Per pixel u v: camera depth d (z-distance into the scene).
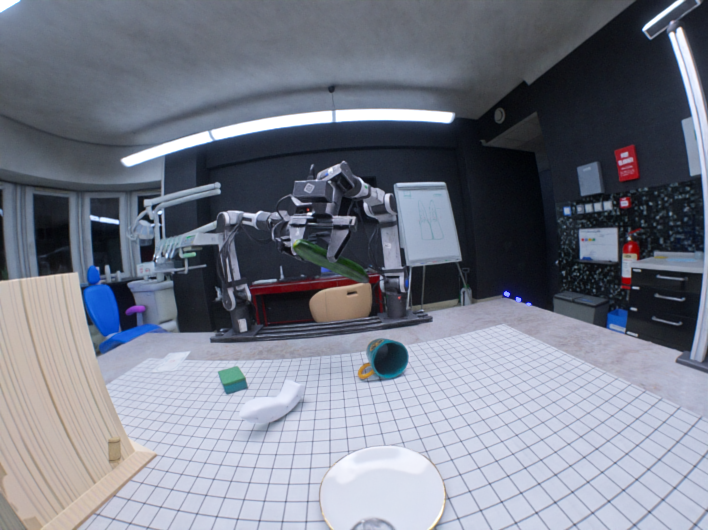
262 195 3.346
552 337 0.502
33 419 0.112
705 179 0.180
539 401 0.298
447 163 3.525
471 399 0.360
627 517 0.090
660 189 0.950
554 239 4.498
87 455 0.151
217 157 3.120
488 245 3.406
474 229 3.371
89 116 1.569
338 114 2.382
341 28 1.496
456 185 3.559
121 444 0.199
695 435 0.116
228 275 0.771
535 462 0.191
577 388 0.290
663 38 0.631
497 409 0.314
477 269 3.415
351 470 0.238
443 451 0.257
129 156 2.156
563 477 0.156
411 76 2.254
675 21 0.147
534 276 3.524
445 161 3.521
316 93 2.509
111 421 0.197
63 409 0.144
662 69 0.710
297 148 3.213
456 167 3.541
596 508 0.110
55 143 1.566
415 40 1.658
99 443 0.171
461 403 0.356
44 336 0.143
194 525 0.145
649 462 0.122
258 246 3.392
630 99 0.989
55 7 0.562
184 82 1.731
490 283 3.451
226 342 0.756
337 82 2.328
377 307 3.280
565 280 2.074
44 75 0.896
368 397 0.422
